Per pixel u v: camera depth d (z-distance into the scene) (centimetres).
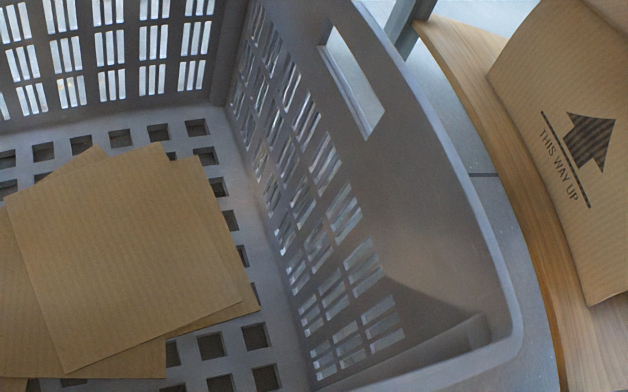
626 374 36.3
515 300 18.3
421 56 65.2
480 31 54.2
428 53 65.8
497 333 19.0
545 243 41.0
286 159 41.7
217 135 54.8
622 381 36.0
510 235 54.6
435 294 24.1
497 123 46.3
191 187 51.7
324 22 28.7
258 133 46.9
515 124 46.4
